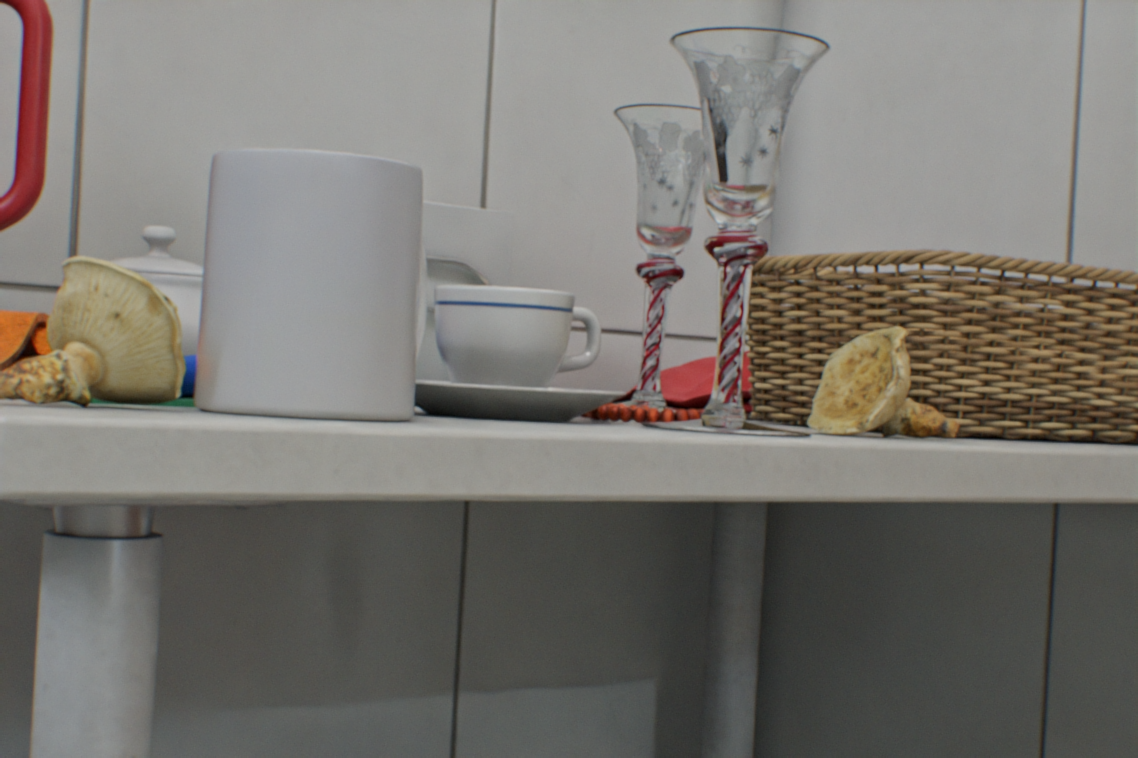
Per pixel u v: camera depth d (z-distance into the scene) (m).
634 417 0.837
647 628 1.389
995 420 0.992
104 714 0.587
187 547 1.153
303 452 0.582
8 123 1.074
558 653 1.337
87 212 1.105
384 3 1.229
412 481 0.607
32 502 0.543
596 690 1.360
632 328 1.369
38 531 1.093
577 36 1.329
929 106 1.323
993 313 0.896
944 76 1.313
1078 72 1.219
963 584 1.277
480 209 1.176
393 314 0.648
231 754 1.177
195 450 0.559
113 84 1.113
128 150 1.120
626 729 1.379
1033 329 0.912
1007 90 1.266
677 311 1.396
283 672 1.198
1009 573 1.245
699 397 1.162
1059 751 1.205
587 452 0.652
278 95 1.182
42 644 0.592
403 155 1.242
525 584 1.316
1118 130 1.190
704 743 1.341
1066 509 1.210
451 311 0.785
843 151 1.392
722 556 1.334
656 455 0.672
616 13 1.350
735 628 1.330
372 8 1.223
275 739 1.196
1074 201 1.216
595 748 1.361
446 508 1.273
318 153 0.632
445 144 1.263
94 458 0.539
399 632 1.252
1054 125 1.232
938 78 1.318
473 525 1.287
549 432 0.644
